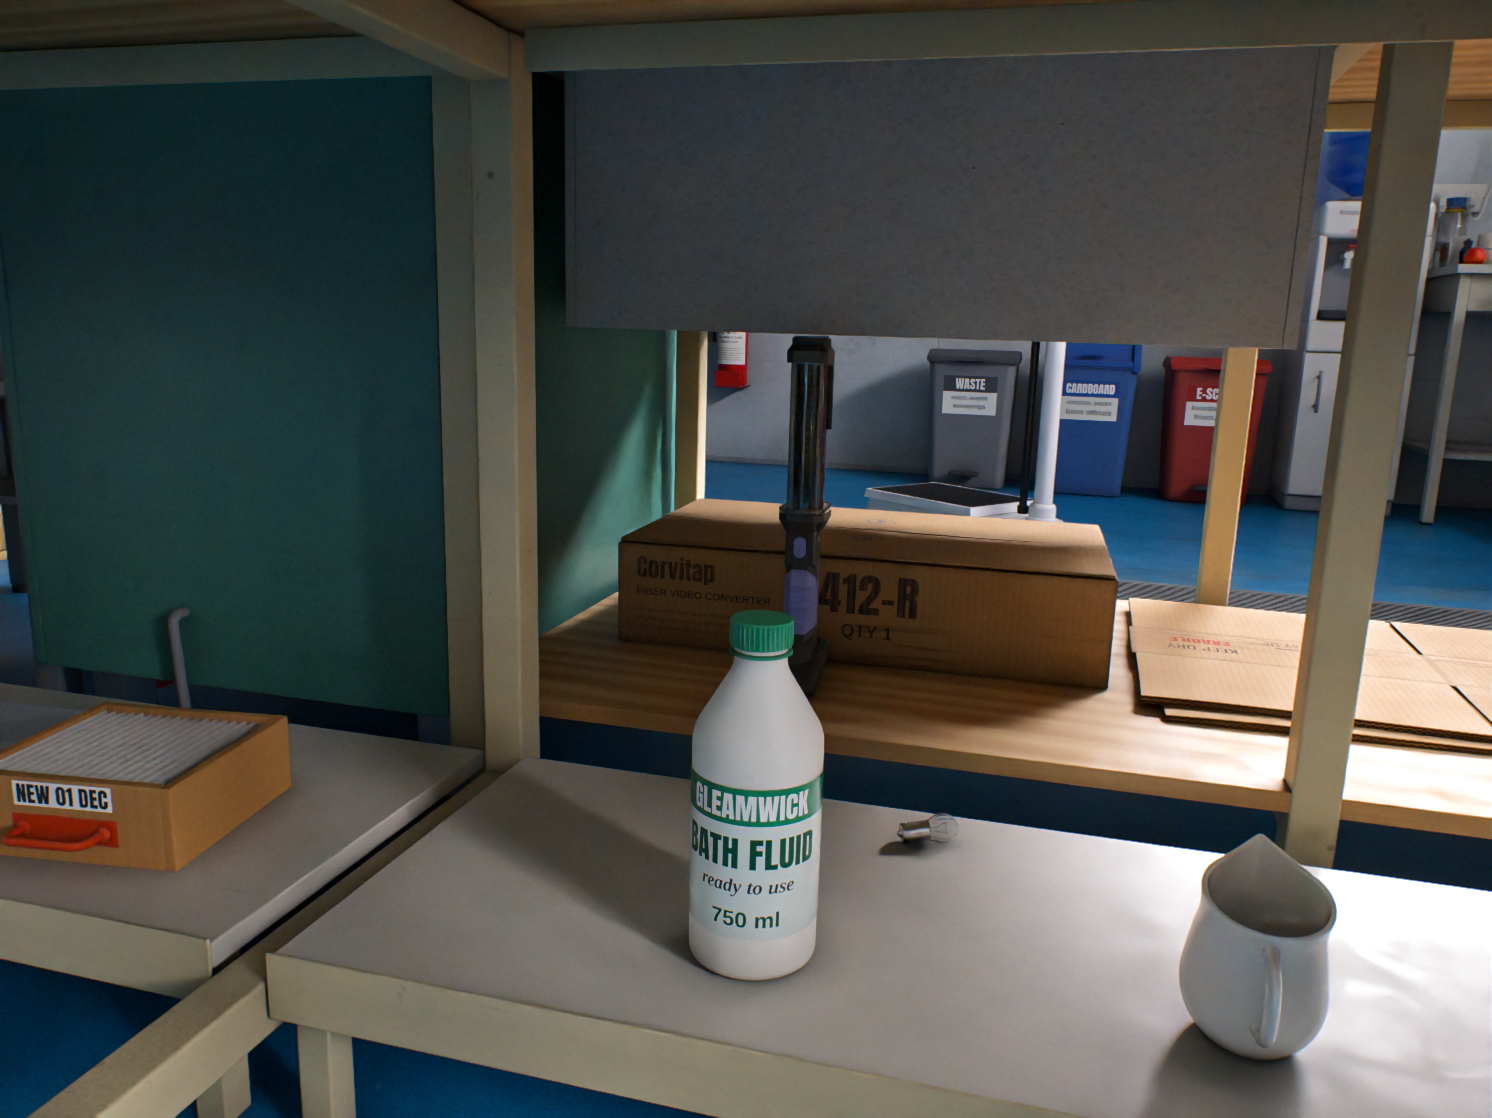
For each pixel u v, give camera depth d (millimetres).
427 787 918
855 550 1194
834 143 1061
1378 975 685
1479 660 1223
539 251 1223
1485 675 1166
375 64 899
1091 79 991
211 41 941
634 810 886
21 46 980
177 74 950
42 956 719
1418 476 3716
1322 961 575
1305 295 3466
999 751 956
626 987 650
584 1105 753
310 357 1111
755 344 4236
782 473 4048
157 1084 595
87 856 774
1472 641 1299
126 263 1148
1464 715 1040
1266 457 3830
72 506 1228
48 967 719
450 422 1023
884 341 4103
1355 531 836
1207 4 734
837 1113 582
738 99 1077
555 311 1274
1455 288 3187
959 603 1152
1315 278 3369
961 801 1259
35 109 1142
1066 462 3700
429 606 1129
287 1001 670
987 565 1139
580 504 1386
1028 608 1135
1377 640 1293
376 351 1090
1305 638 883
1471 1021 641
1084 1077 583
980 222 1039
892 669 1179
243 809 844
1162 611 1399
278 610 1181
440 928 707
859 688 1113
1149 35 747
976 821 885
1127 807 1256
